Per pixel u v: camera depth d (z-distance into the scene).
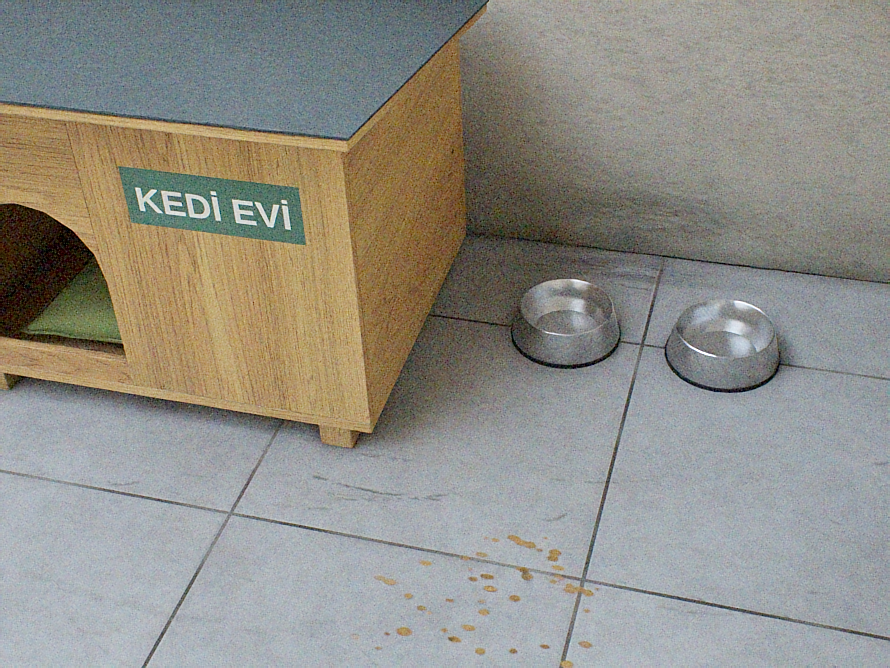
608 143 1.667
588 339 1.559
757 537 1.340
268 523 1.387
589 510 1.381
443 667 1.226
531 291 1.632
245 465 1.461
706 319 1.607
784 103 1.564
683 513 1.371
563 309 1.657
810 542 1.331
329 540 1.363
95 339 1.534
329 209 1.252
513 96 1.664
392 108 1.341
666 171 1.669
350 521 1.383
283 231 1.286
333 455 1.467
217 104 1.200
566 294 1.655
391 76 1.279
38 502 1.429
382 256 1.380
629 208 1.720
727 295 1.677
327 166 1.221
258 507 1.407
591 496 1.397
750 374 1.516
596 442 1.465
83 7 1.508
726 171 1.644
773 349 1.531
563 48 1.602
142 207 1.320
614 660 1.223
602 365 1.574
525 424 1.495
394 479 1.432
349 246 1.274
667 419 1.491
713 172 1.650
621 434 1.474
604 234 1.757
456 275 1.741
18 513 1.417
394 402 1.536
